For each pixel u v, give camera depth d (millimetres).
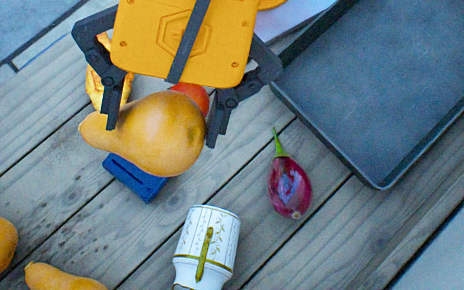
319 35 968
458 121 924
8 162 887
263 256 842
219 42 484
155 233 852
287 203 813
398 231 834
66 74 942
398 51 964
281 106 928
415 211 860
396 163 893
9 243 795
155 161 521
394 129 913
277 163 852
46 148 897
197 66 492
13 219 856
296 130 914
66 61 951
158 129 518
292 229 857
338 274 835
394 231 859
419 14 990
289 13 971
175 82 498
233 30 481
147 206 866
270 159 896
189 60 490
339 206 871
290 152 900
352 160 893
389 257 713
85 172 884
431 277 578
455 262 544
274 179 832
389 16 988
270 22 964
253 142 905
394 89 938
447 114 914
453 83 944
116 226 855
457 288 467
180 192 874
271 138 909
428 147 907
